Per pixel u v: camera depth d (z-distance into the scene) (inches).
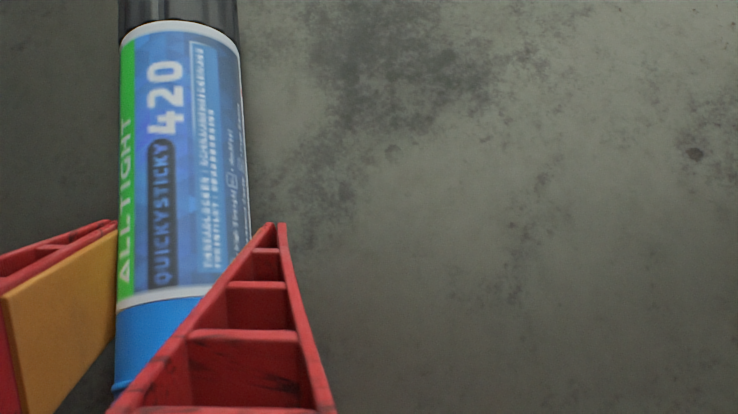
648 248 4.85
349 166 5.13
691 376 4.51
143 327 3.71
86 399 4.51
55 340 3.39
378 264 4.83
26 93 5.42
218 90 4.47
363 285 4.78
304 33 5.61
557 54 5.49
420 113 5.30
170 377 2.28
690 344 4.59
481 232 4.92
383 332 4.65
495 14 5.65
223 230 4.08
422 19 5.64
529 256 4.84
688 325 4.64
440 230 4.93
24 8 5.74
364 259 4.85
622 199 5.00
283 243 3.74
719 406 4.44
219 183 4.18
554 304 4.71
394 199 5.03
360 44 5.56
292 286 3.00
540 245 4.87
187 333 2.47
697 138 5.18
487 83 5.40
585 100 5.33
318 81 5.43
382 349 4.60
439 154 5.16
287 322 3.06
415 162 5.14
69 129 5.29
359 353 4.59
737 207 4.96
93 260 3.80
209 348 2.47
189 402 2.50
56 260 3.45
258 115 5.32
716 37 5.53
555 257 4.84
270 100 5.37
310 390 2.10
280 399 2.53
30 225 4.99
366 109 5.32
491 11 5.67
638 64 5.44
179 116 4.21
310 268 4.83
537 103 5.32
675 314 4.67
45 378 3.31
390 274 4.80
